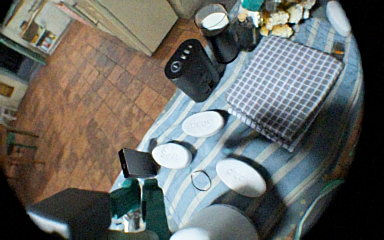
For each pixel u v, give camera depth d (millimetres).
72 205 72
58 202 73
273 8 302
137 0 1491
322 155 248
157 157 373
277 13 303
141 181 403
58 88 3032
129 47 2256
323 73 233
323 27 317
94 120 2050
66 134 2285
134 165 345
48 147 2448
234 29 434
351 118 241
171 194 356
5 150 1934
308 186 242
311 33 327
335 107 261
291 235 775
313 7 344
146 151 431
